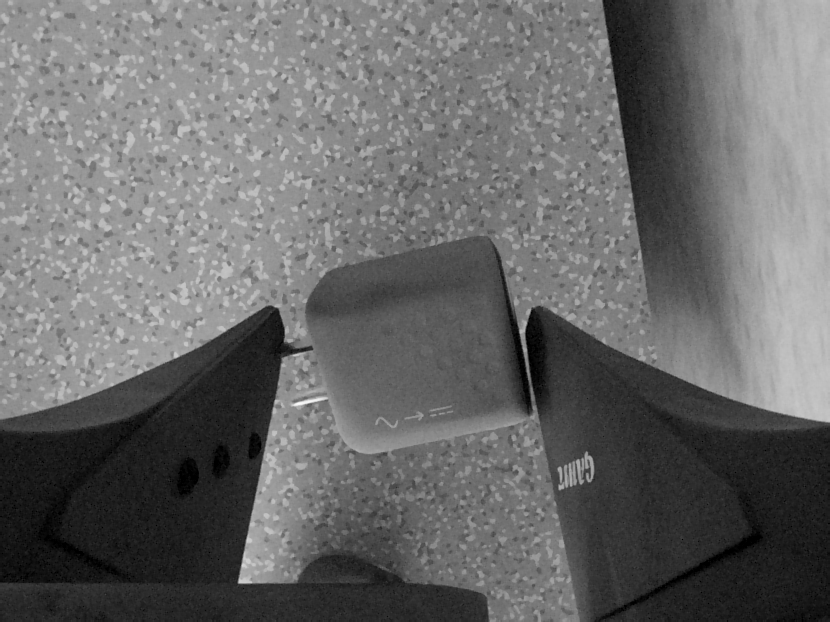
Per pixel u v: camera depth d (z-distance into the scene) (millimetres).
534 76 247
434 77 245
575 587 120
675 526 76
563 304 260
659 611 84
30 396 256
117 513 71
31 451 56
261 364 131
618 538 95
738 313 302
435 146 249
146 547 79
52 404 257
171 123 244
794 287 256
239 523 121
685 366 373
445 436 139
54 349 254
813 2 213
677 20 301
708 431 69
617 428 93
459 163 250
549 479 270
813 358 253
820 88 218
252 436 126
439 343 130
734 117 272
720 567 67
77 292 251
